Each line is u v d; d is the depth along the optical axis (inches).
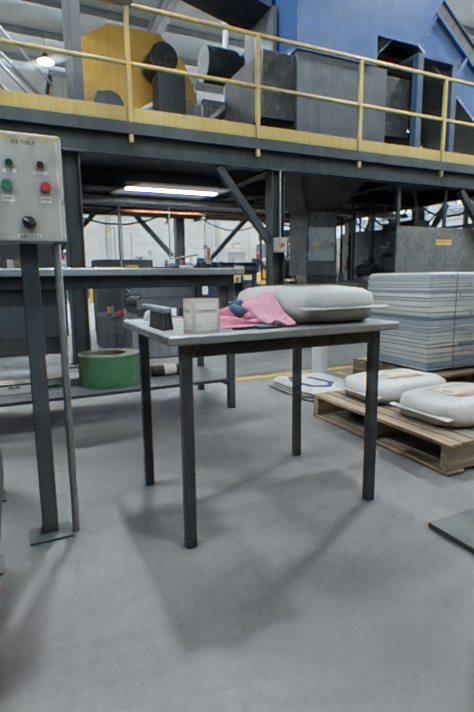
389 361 146.26
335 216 262.49
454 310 133.95
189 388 54.58
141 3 502.43
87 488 74.72
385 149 227.08
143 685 38.37
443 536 59.71
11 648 42.41
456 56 267.02
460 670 39.44
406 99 254.08
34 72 266.48
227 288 115.03
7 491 74.01
